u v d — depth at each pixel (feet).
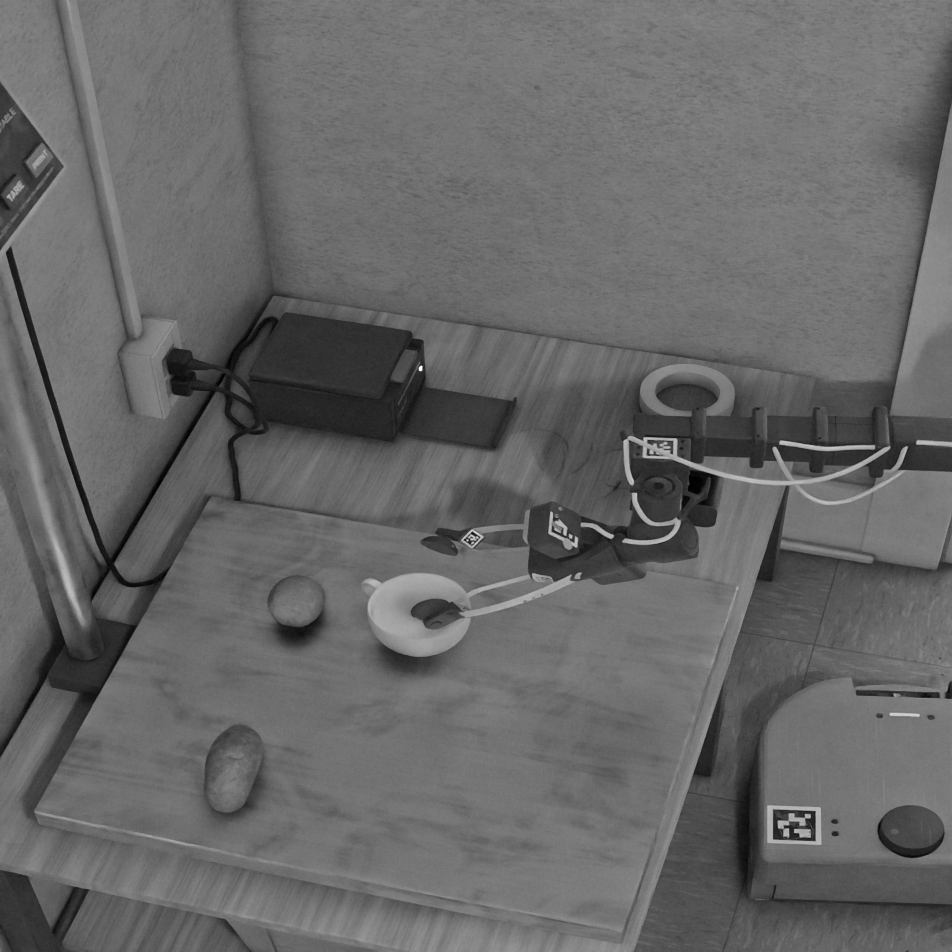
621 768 7.275
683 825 8.998
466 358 9.090
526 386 8.962
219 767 7.113
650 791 7.204
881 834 8.322
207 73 8.183
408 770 7.287
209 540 8.053
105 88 7.304
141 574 8.264
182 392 8.231
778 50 7.818
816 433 6.851
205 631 7.739
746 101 8.057
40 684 8.063
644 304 9.104
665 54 7.970
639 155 8.420
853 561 10.029
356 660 7.632
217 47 8.213
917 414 9.136
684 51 7.935
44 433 7.544
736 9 7.712
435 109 8.490
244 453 8.717
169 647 7.689
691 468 8.609
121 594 8.194
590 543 7.021
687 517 7.003
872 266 8.588
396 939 7.090
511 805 7.176
